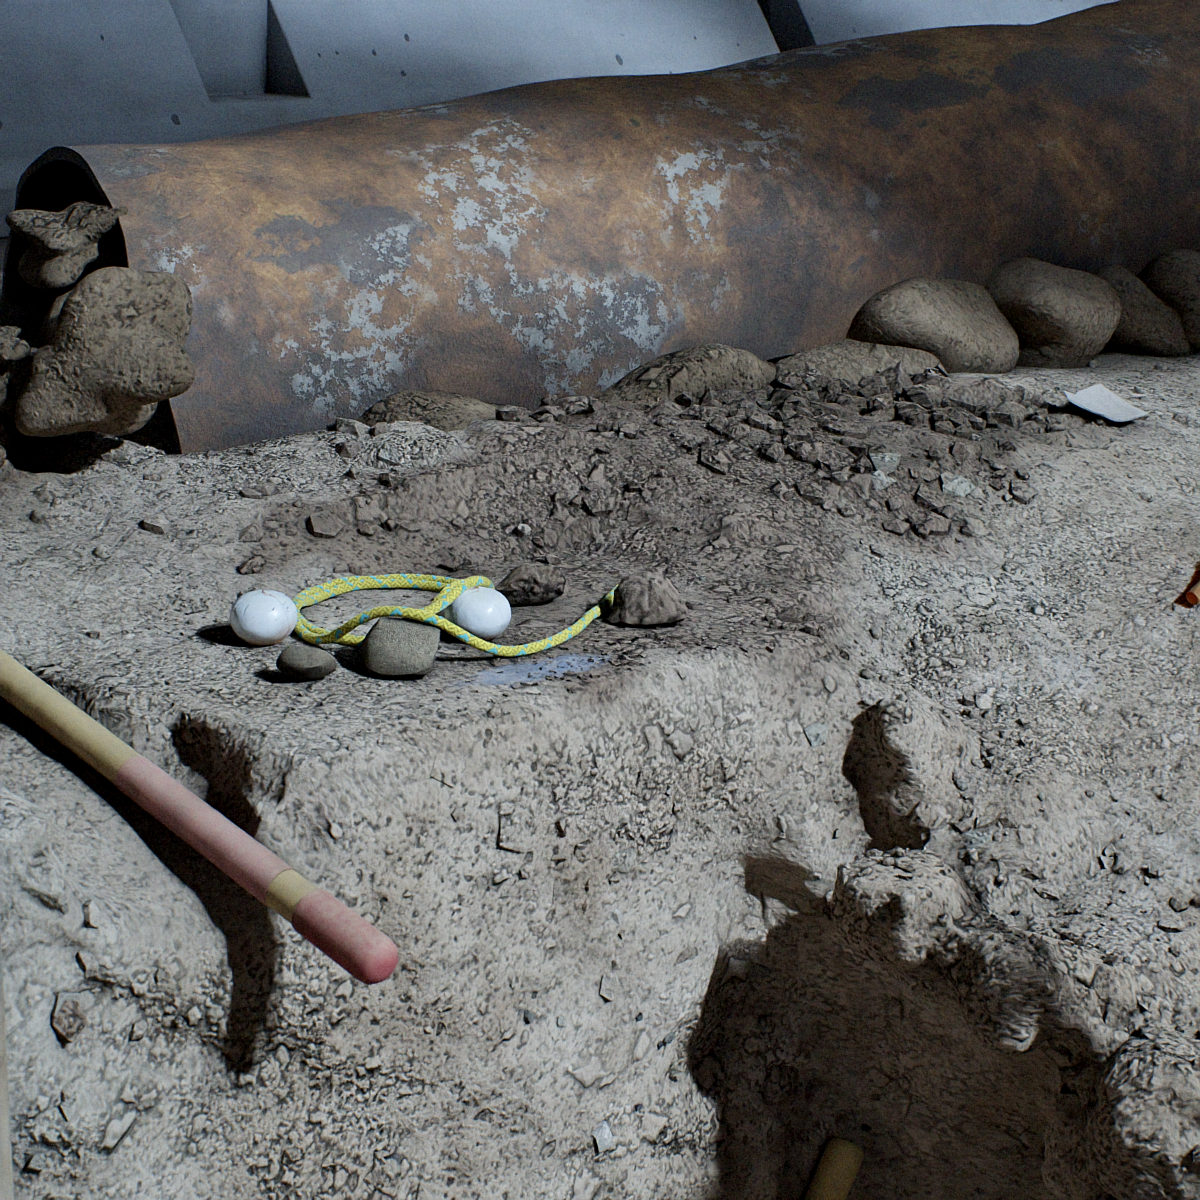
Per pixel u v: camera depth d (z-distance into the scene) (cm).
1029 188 322.0
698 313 295.1
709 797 218.2
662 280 292.1
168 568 233.7
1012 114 325.7
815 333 305.3
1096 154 330.2
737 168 299.7
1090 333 317.7
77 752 197.5
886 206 310.8
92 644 217.2
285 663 206.7
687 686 215.8
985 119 322.7
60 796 194.5
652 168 294.8
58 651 214.6
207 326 260.6
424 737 198.3
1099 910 214.9
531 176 288.2
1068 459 274.5
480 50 410.0
